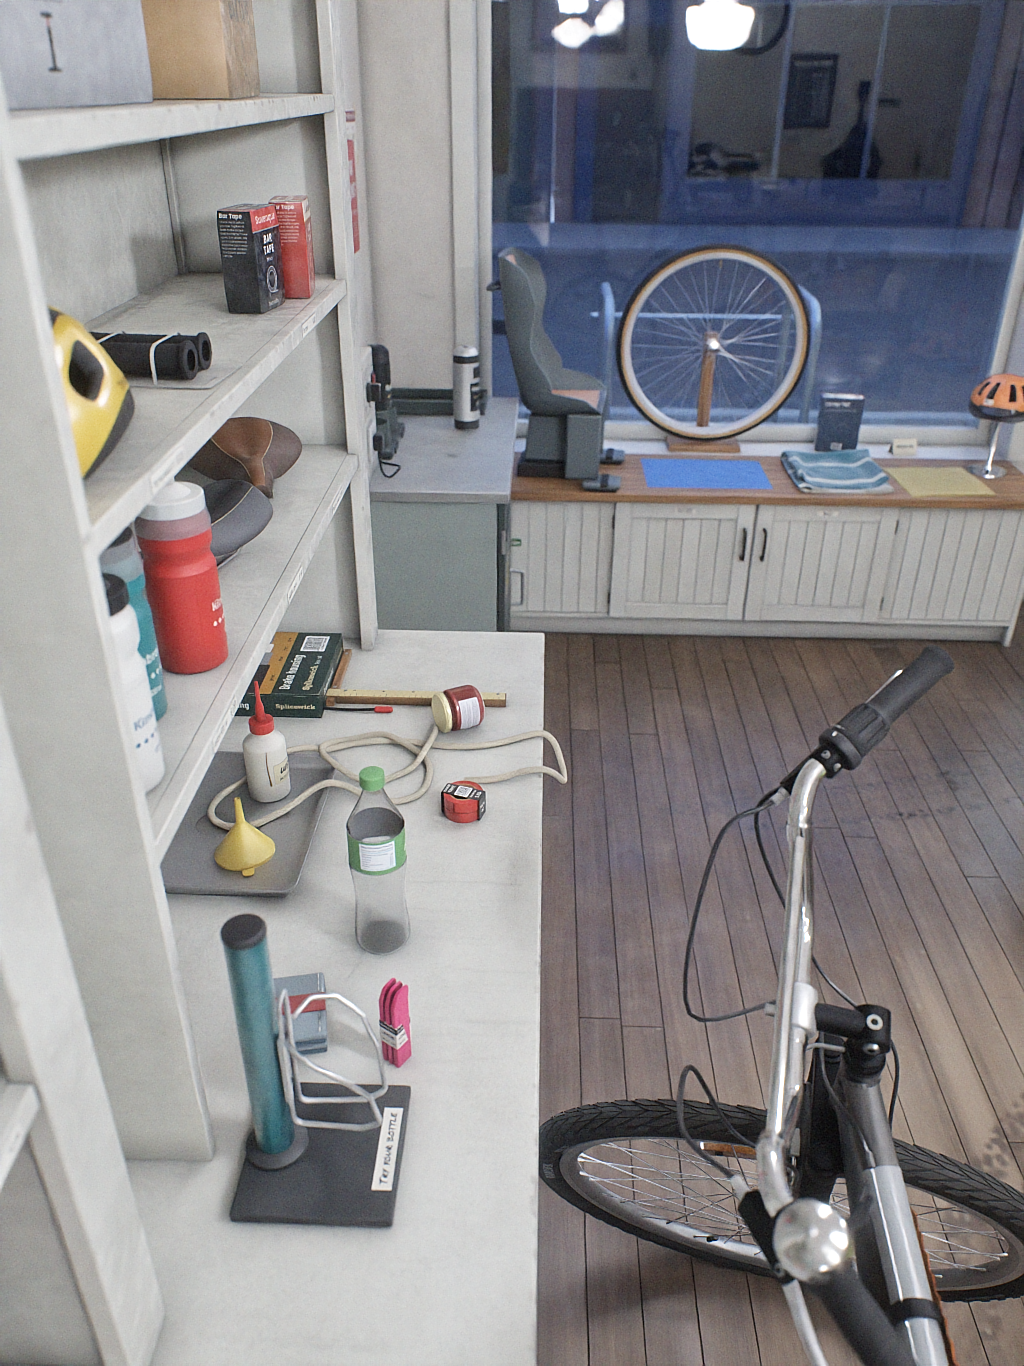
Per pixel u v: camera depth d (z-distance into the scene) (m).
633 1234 1.747
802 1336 0.756
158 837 0.873
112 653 0.761
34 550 0.713
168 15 1.048
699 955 2.410
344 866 1.415
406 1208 0.988
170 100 1.065
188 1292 0.918
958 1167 1.228
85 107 0.823
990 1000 2.298
